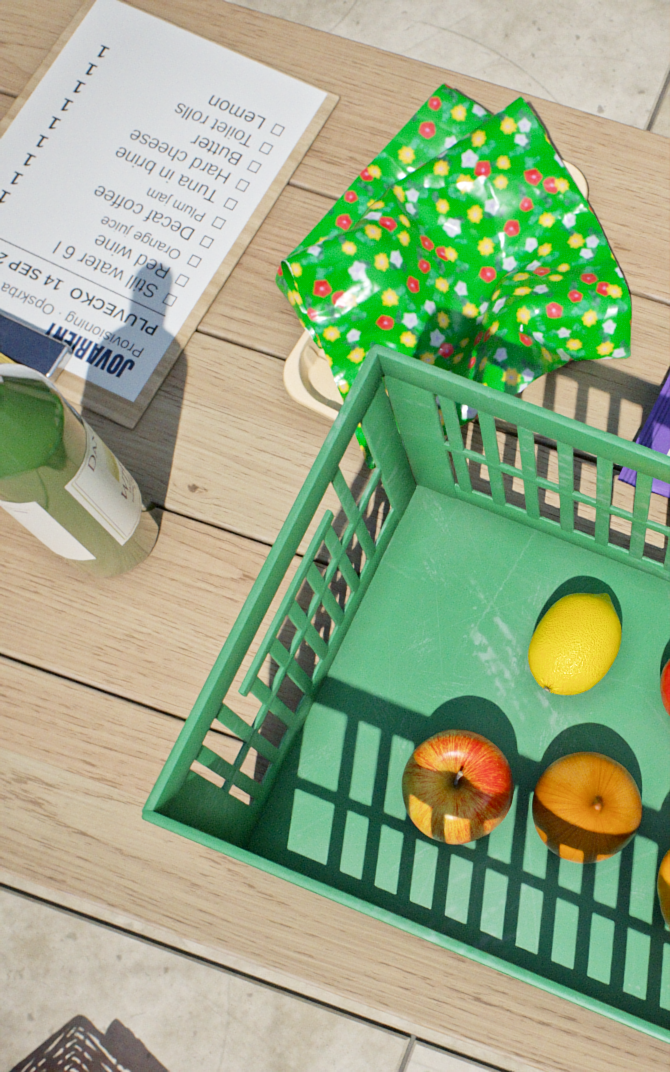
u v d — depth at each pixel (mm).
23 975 1754
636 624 983
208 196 1074
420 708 967
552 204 1040
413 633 981
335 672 973
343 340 1011
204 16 1121
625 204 1078
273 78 1101
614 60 2102
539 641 929
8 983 1751
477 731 963
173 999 1747
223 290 1058
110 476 901
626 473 982
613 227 1073
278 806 949
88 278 1055
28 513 866
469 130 1048
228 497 1015
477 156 1030
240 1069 1726
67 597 995
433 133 1046
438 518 1003
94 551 944
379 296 1002
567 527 967
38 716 973
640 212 1076
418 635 980
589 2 2128
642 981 920
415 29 2115
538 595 988
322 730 963
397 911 931
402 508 994
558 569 993
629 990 918
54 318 1047
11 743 968
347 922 937
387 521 974
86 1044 1733
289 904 940
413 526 1001
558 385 1038
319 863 939
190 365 1042
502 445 1026
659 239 1070
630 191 1081
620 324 1024
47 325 1045
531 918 930
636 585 990
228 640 760
